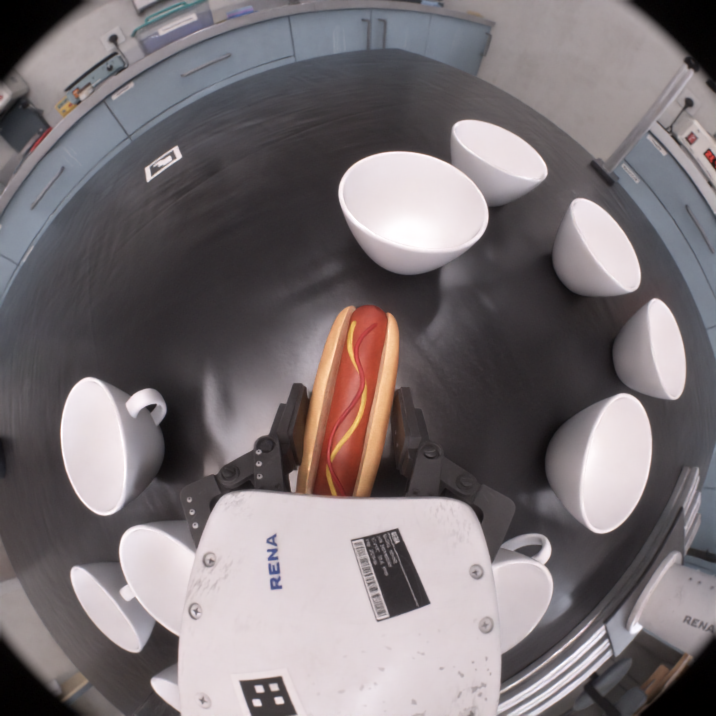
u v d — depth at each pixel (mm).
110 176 245
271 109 250
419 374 169
